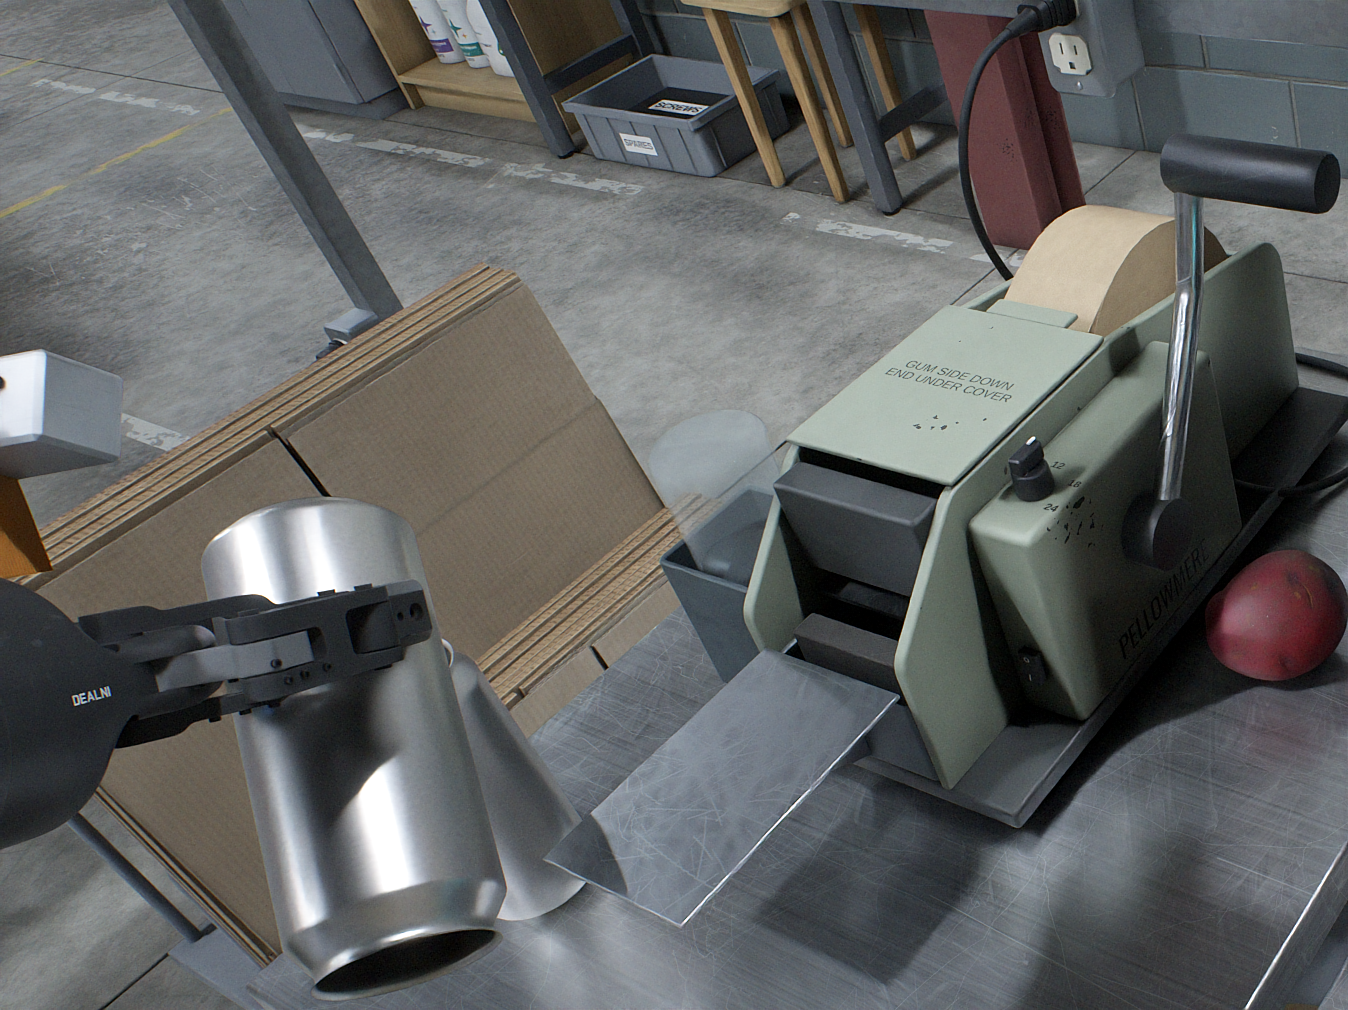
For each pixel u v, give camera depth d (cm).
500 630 165.4
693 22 382.2
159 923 195.0
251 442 142.8
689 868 71.5
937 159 346.4
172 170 402.5
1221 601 87.4
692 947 80.2
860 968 77.8
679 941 80.7
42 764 38.0
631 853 72.6
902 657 77.1
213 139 416.8
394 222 357.7
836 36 300.4
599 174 364.3
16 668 37.5
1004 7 113.0
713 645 89.5
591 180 362.2
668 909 69.7
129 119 438.6
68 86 469.8
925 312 292.5
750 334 294.5
